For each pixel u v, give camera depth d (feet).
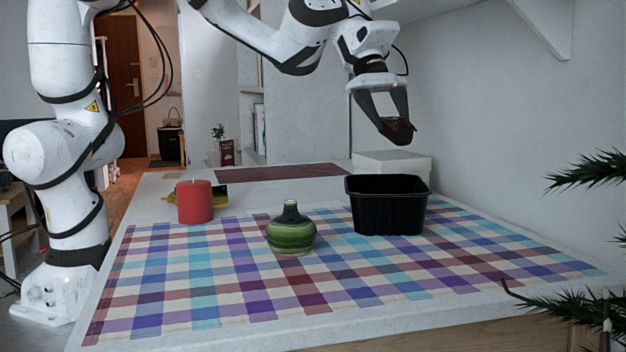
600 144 2.319
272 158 5.528
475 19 3.224
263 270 2.266
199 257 2.460
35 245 10.039
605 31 2.249
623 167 0.812
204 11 3.033
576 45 2.419
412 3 3.104
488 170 3.196
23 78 14.910
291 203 2.411
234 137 16.722
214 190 3.401
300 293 2.004
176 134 21.667
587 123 2.385
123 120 22.724
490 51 3.091
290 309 1.867
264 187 4.104
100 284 2.162
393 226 2.683
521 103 2.841
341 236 2.735
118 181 17.563
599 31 2.281
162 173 4.903
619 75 2.193
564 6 2.398
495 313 1.909
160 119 23.191
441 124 3.742
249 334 1.694
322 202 3.532
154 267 2.339
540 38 2.434
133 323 1.790
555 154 2.606
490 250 2.448
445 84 3.645
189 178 4.597
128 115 22.739
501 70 2.998
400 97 2.919
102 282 2.184
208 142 16.543
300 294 1.995
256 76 7.868
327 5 2.883
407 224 2.667
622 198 2.221
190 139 16.349
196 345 1.643
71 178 2.955
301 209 3.351
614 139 2.241
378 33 2.798
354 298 1.945
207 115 16.386
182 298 1.986
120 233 2.914
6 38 14.625
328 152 5.673
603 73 2.275
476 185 3.341
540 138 2.708
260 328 1.733
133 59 22.384
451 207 3.290
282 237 2.347
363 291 2.007
